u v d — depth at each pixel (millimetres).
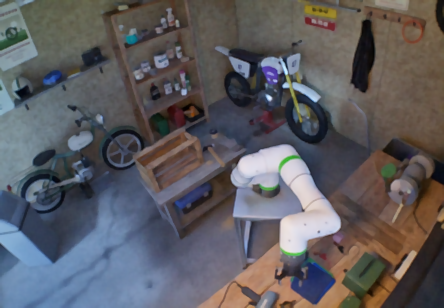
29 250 2245
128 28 2974
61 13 2410
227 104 4307
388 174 1542
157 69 3249
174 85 3606
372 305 1101
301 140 3448
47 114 2828
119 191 3158
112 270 2379
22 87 2310
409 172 1436
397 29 2166
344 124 3306
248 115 4005
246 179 1485
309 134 3518
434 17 1843
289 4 2999
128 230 2719
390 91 2565
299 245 972
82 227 2799
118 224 2789
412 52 2163
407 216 1424
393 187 1459
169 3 3124
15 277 2341
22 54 2344
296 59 2859
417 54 2133
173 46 3470
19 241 2138
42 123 2832
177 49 3352
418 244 1280
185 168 2379
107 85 3162
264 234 2514
